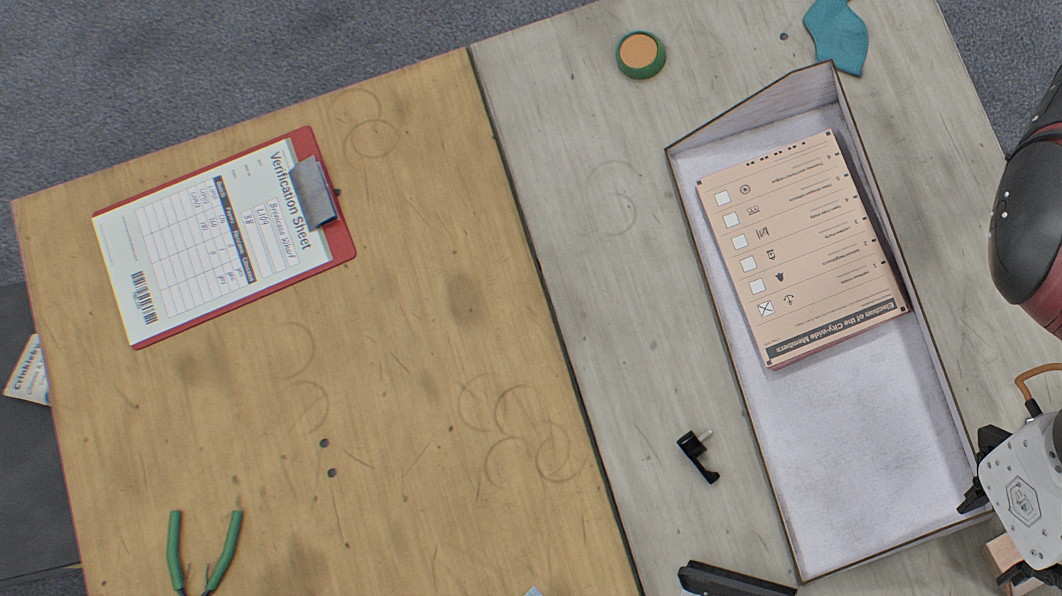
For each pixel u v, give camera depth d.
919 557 1.357
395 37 2.373
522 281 1.443
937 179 1.480
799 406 1.399
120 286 1.435
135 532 1.362
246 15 2.385
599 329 1.427
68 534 1.912
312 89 2.342
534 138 1.493
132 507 1.369
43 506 1.924
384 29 2.377
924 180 1.480
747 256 1.417
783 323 1.395
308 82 2.346
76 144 2.309
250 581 1.347
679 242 1.457
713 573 1.327
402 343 1.422
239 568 1.351
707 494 1.375
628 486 1.377
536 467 1.383
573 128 1.497
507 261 1.450
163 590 1.344
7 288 2.022
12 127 2.318
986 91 2.345
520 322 1.429
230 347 1.420
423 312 1.432
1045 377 1.413
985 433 0.841
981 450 0.854
